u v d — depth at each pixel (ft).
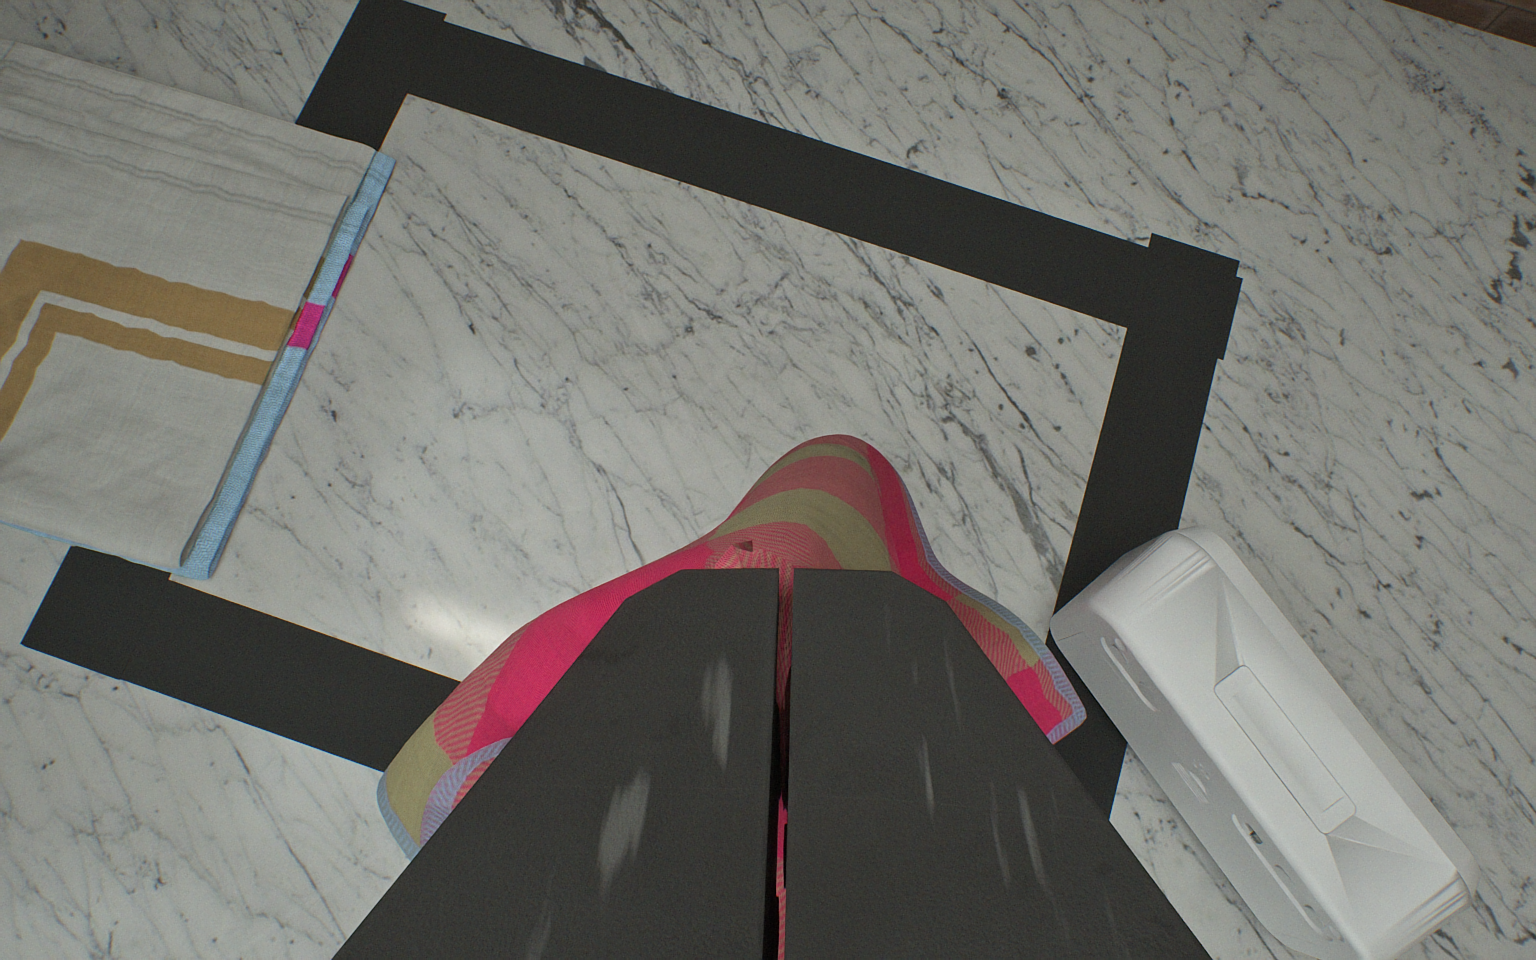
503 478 1.231
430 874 0.256
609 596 0.453
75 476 1.181
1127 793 1.166
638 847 0.262
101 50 1.357
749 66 1.387
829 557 0.454
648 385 1.267
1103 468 1.261
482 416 1.249
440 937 0.242
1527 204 1.379
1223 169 1.375
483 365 1.266
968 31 1.414
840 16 1.413
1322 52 1.428
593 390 1.263
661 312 1.292
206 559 1.175
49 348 1.221
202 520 1.182
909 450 1.259
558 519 1.221
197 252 1.259
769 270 1.312
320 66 1.363
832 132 1.366
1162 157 1.376
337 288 1.279
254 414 1.221
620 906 0.248
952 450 1.261
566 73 1.373
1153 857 1.150
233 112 1.326
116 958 1.084
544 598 1.197
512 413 1.252
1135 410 1.282
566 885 0.253
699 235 1.321
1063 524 1.243
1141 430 1.276
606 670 0.318
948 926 0.243
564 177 1.335
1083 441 1.270
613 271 1.304
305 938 1.096
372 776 1.140
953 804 0.274
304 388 1.250
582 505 1.226
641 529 1.222
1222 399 1.291
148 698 1.152
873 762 0.286
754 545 0.438
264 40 1.370
